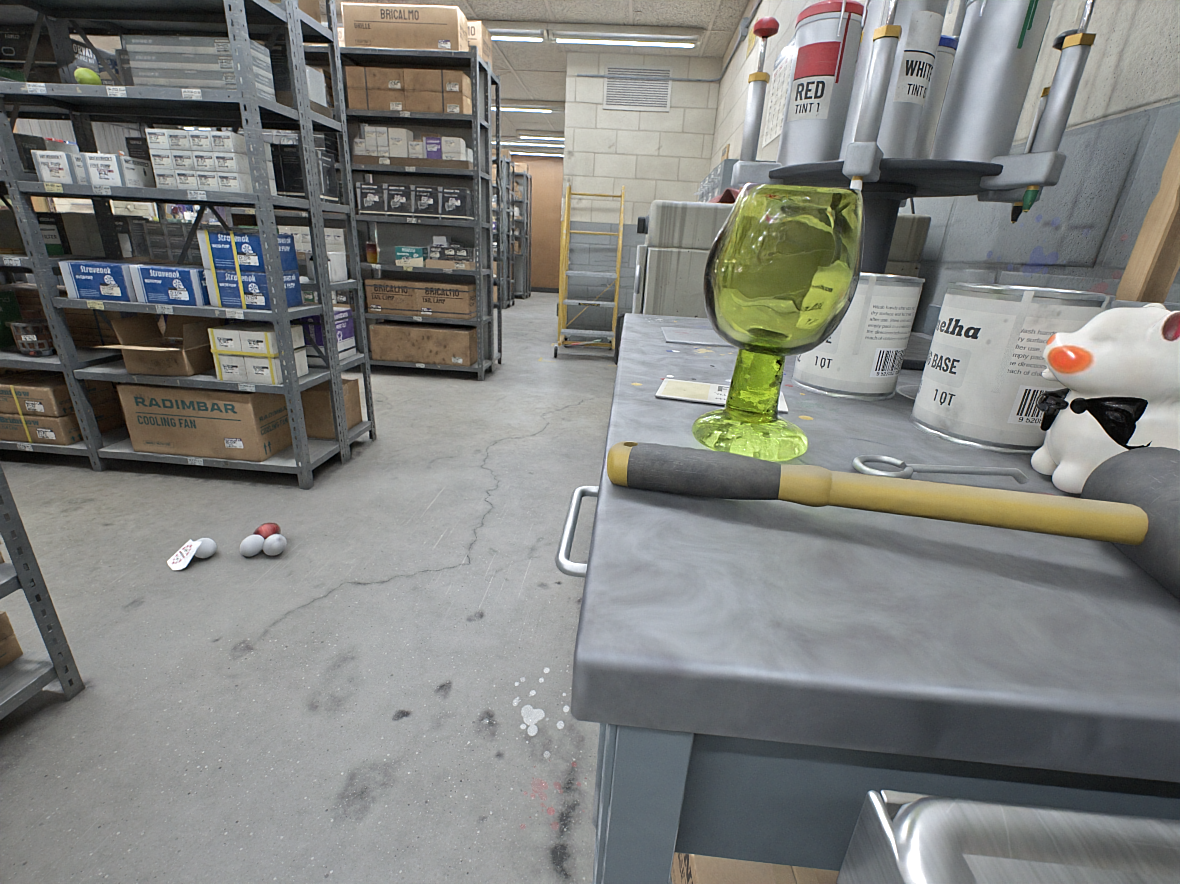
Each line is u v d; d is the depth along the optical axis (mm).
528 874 891
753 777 263
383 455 2534
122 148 8520
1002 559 264
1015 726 184
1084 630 215
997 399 407
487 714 1188
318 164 2138
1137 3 696
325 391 2353
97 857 877
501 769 1066
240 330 1964
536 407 3401
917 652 197
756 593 226
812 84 714
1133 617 225
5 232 2223
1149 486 248
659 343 807
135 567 1615
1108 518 243
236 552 1719
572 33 4131
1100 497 273
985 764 249
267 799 984
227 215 3671
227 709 1161
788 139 753
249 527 1866
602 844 237
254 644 1346
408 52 3249
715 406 496
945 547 272
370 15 3224
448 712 1187
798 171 708
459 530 1926
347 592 1561
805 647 197
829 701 186
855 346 532
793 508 305
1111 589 244
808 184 815
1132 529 240
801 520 291
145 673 1240
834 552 261
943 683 183
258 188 1762
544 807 999
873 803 154
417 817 969
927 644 202
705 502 306
